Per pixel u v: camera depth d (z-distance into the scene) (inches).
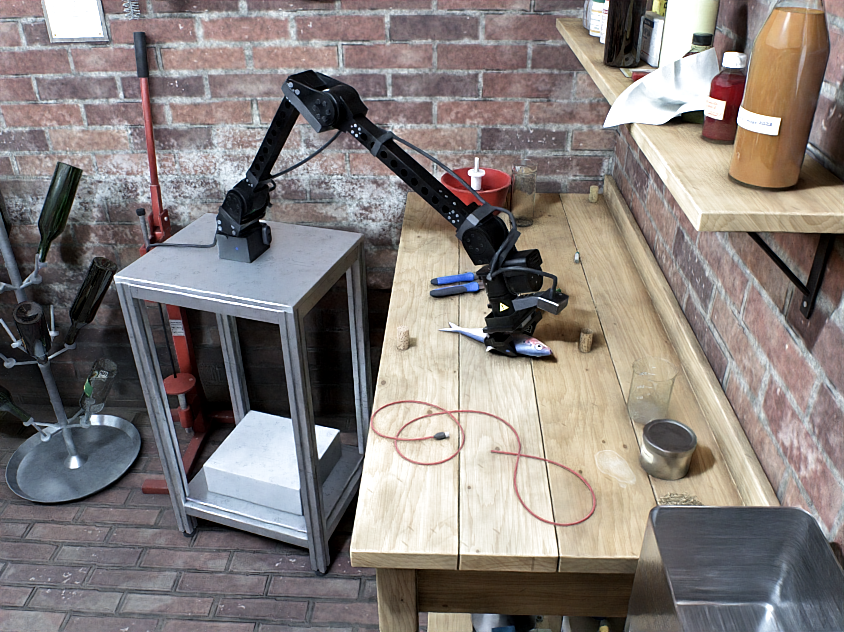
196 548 82.82
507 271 52.18
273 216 89.03
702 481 43.95
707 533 33.36
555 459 45.86
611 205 79.76
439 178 85.63
